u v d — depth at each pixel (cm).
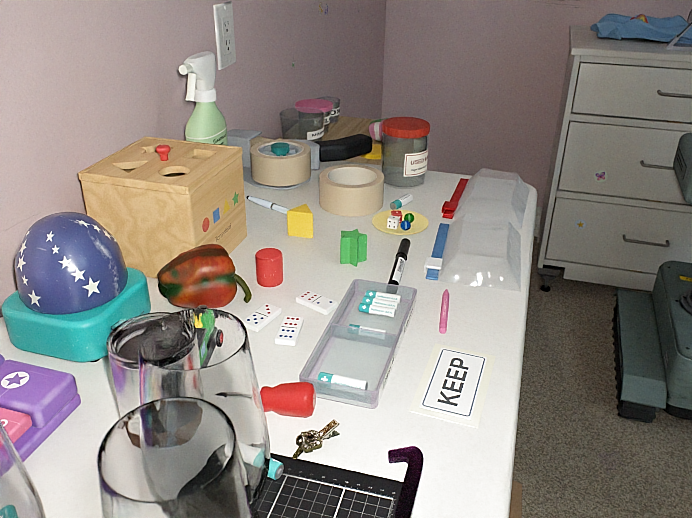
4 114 73.4
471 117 248.0
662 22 199.7
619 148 194.4
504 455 56.5
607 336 199.8
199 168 80.3
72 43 82.3
